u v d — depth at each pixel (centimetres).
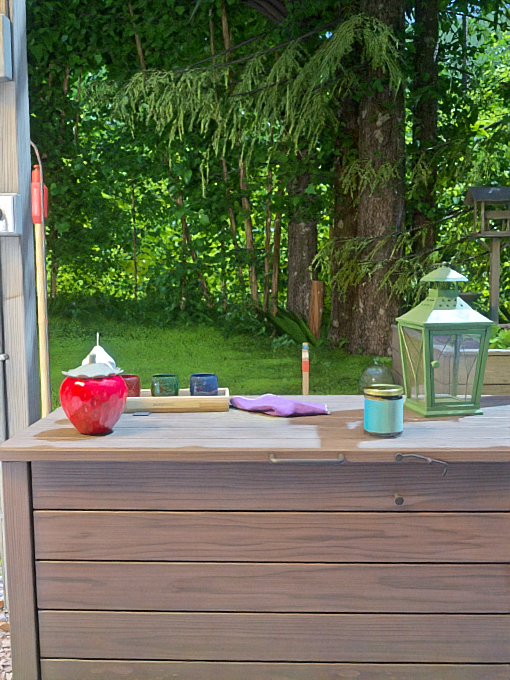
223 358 686.0
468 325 150.8
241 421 149.8
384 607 130.3
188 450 126.5
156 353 725.8
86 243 1221.7
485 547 128.4
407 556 129.1
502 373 352.4
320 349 768.9
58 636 133.2
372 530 128.9
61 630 133.0
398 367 492.4
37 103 1165.2
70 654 133.5
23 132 176.1
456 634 130.3
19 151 173.5
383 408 133.2
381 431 133.7
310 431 140.1
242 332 862.8
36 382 185.1
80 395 134.3
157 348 764.3
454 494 127.7
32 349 182.2
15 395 178.8
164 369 628.6
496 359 351.8
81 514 130.6
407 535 128.7
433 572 129.3
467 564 129.0
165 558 130.9
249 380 547.5
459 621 130.0
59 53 1155.3
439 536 128.5
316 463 121.6
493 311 636.3
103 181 1018.9
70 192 1245.3
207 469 128.9
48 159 1222.2
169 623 132.1
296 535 129.5
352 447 127.2
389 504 128.3
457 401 153.8
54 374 587.2
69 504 130.5
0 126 172.2
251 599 131.0
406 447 126.9
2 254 175.3
